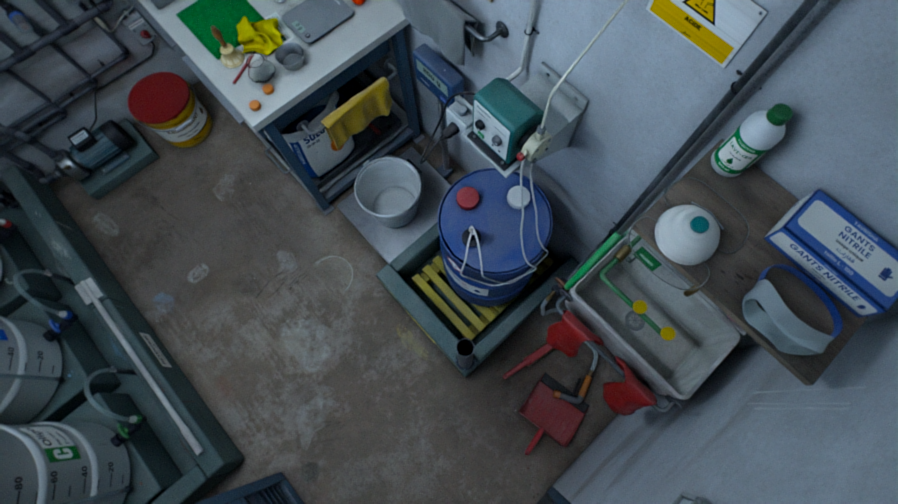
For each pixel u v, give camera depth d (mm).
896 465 700
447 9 1400
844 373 994
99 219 2415
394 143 2470
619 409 1488
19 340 1811
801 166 947
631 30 1043
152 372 1983
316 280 2318
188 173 2500
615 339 1404
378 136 2444
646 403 1367
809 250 901
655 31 997
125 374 2161
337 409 2129
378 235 2309
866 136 811
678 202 999
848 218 916
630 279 1634
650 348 1560
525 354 2210
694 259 941
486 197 1700
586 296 1614
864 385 910
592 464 1831
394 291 2099
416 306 2078
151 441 2017
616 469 1587
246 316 2260
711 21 881
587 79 1266
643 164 1326
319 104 2233
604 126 1346
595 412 2130
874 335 1020
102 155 2331
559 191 1833
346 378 2172
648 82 1107
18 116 2162
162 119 2289
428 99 2230
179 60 2514
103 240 2379
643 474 1383
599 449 1916
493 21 1415
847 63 757
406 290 2100
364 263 2347
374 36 1739
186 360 2194
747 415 1177
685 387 1378
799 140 912
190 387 2117
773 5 784
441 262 2247
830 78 792
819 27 753
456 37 1448
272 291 2300
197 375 2173
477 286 1793
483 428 2107
